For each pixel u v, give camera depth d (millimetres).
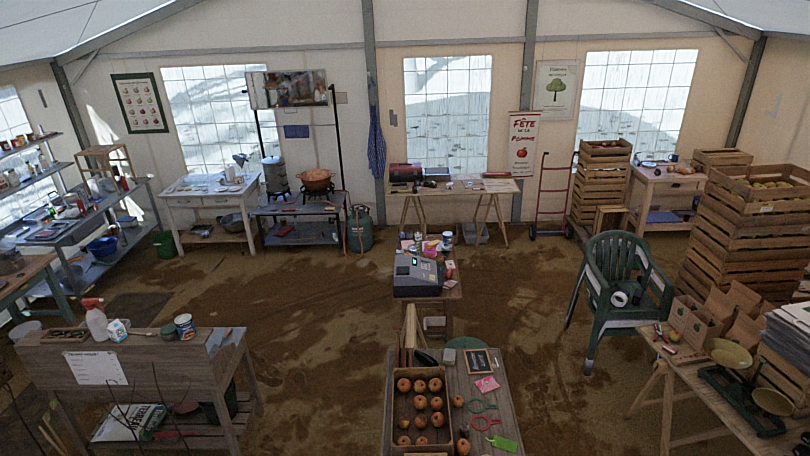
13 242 3862
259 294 4695
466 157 5576
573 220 5629
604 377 3519
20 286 3744
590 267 3475
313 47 4974
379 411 3311
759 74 4915
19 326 4033
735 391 2301
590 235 5304
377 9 4840
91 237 5628
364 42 4941
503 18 4861
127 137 5531
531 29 4852
